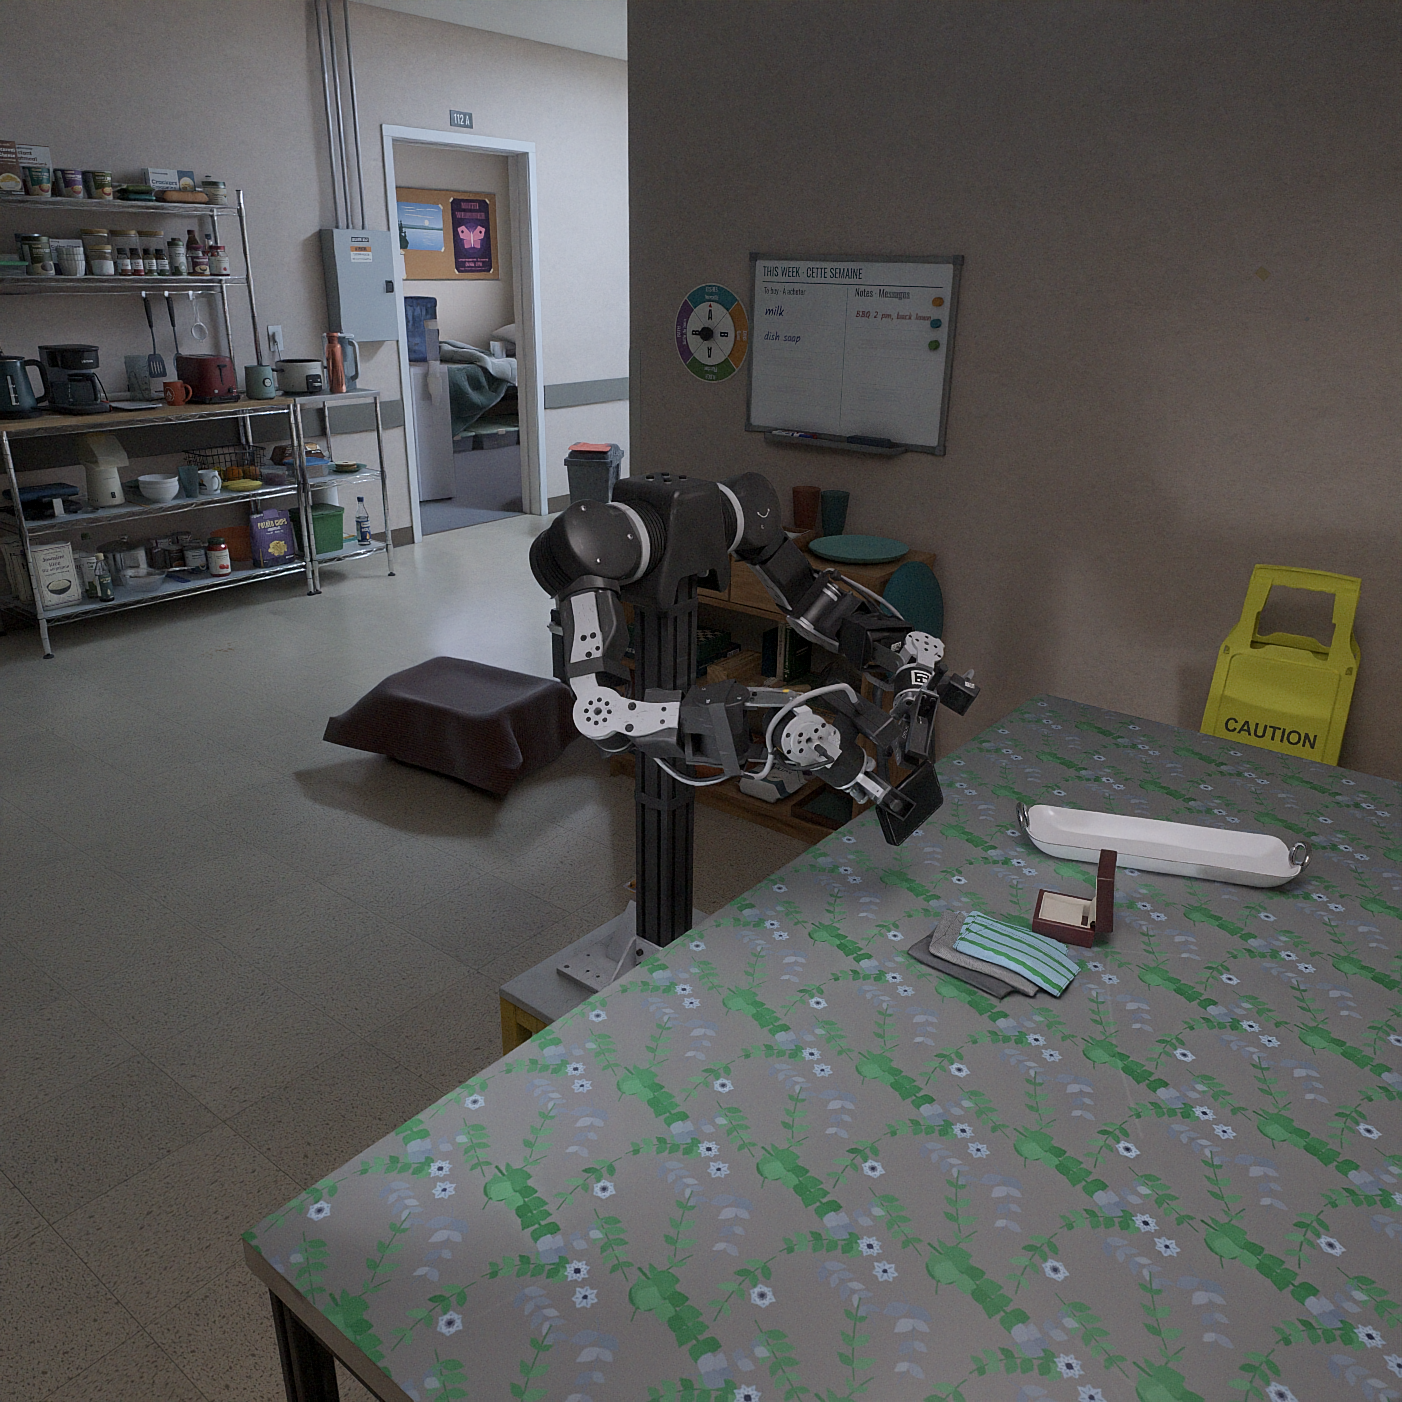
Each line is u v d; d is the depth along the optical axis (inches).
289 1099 83.68
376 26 210.16
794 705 47.29
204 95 188.68
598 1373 31.34
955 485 111.97
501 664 173.56
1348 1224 36.73
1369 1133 40.63
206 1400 61.67
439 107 224.86
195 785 132.42
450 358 356.86
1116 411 100.43
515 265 255.76
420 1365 31.47
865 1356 31.98
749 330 121.11
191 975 97.75
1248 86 87.55
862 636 61.70
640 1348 32.08
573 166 256.04
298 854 117.71
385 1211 36.50
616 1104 41.31
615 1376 31.26
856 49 105.98
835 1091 42.17
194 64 186.27
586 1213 36.58
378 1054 88.56
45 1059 87.30
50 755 139.48
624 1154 39.01
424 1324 32.67
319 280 213.08
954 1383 31.26
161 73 182.58
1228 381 94.16
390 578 218.31
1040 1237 36.01
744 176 117.04
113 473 178.31
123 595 182.60
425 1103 83.55
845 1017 46.32
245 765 137.82
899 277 109.03
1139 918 53.78
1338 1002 47.88
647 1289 33.92
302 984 96.84
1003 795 65.99
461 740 130.15
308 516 202.39
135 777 134.13
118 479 179.56
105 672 167.10
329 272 212.31
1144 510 101.30
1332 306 88.13
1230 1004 47.61
